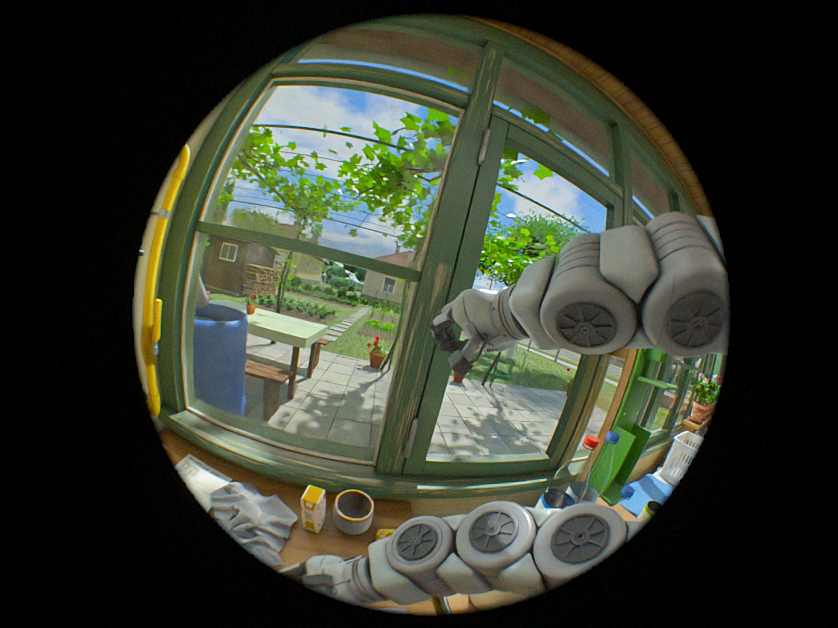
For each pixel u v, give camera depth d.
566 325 0.145
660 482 0.526
